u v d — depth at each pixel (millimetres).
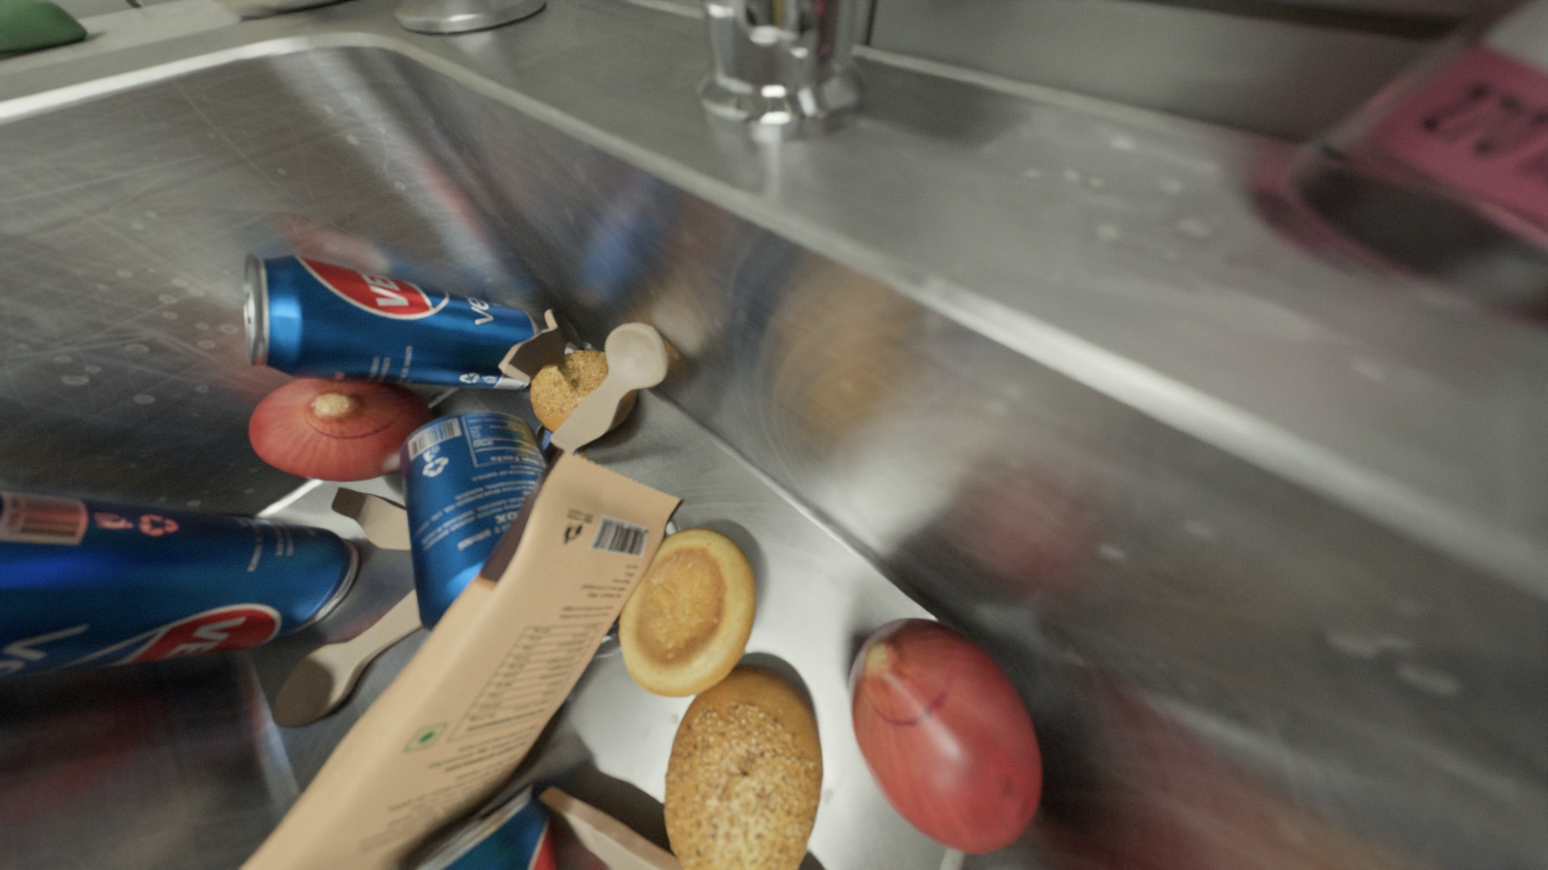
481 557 136
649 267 131
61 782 123
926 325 69
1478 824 57
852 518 177
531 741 142
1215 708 86
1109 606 92
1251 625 68
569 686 148
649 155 91
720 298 113
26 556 111
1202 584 69
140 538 132
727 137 93
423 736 108
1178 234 69
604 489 144
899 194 78
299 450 174
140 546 131
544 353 207
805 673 173
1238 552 60
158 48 139
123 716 143
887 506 140
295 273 153
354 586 197
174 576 137
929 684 115
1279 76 86
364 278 174
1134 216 72
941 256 67
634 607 160
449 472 159
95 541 123
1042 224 71
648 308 160
